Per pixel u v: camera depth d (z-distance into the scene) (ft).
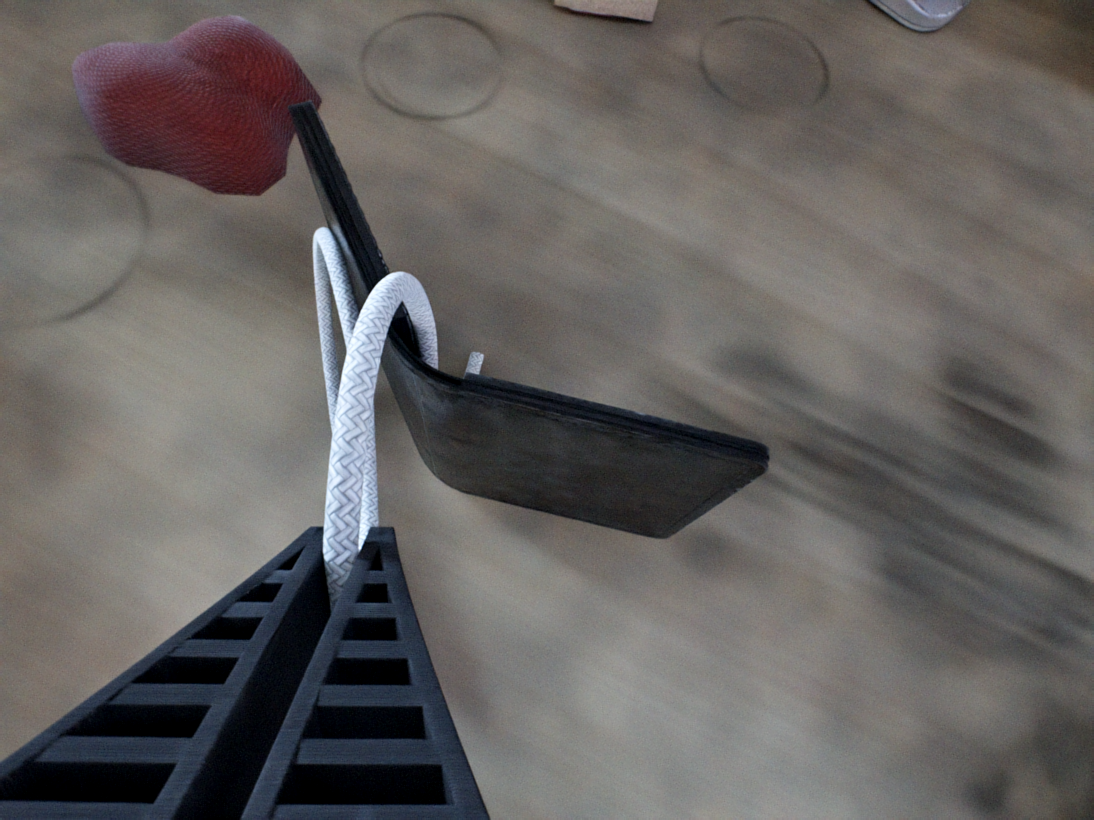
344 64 1.073
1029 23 1.248
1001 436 0.929
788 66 1.152
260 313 0.905
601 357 0.922
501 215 0.993
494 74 1.091
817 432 0.908
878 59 1.177
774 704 0.779
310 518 0.813
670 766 0.747
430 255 0.959
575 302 0.950
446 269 0.952
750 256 1.003
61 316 0.880
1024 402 0.951
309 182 0.987
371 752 0.226
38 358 0.857
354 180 0.994
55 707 0.718
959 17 1.236
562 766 0.739
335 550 0.338
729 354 0.940
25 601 0.753
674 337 0.943
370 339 0.366
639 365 0.923
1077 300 1.024
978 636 0.826
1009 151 1.124
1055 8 1.270
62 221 0.931
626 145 1.059
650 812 0.729
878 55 1.181
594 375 0.912
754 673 0.790
